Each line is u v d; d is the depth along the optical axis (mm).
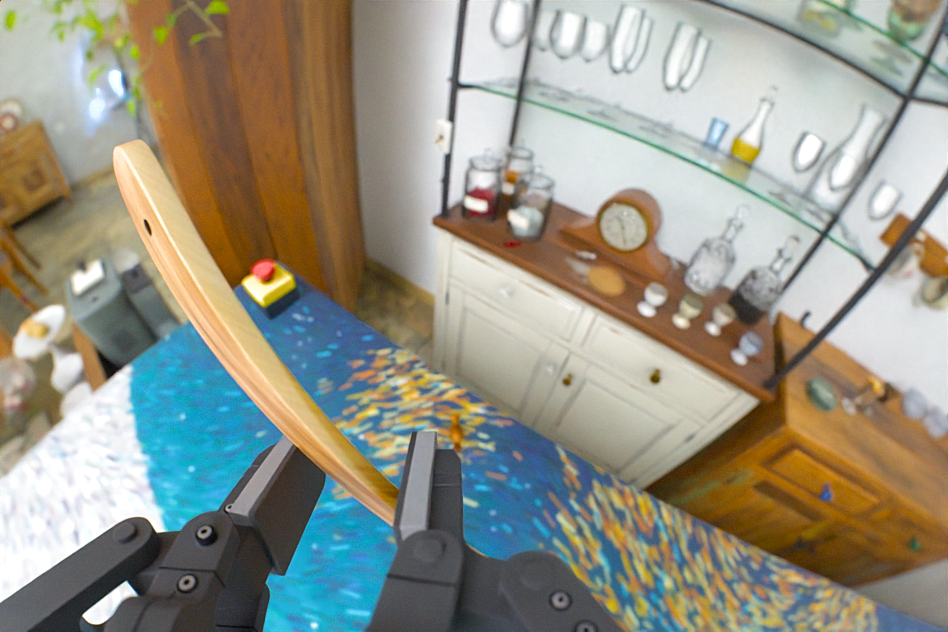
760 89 598
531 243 876
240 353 61
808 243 717
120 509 279
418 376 513
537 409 1169
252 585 53
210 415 403
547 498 414
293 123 698
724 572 354
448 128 719
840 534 624
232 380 448
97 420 342
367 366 511
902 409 629
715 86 653
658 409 864
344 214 1290
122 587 221
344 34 946
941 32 258
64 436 305
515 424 483
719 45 591
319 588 297
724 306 732
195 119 621
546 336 949
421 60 1020
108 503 277
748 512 786
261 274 500
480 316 1061
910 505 444
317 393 464
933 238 481
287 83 627
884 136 453
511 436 469
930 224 483
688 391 771
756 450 666
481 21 844
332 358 509
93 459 304
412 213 1490
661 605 326
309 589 294
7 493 211
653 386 831
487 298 988
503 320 1003
